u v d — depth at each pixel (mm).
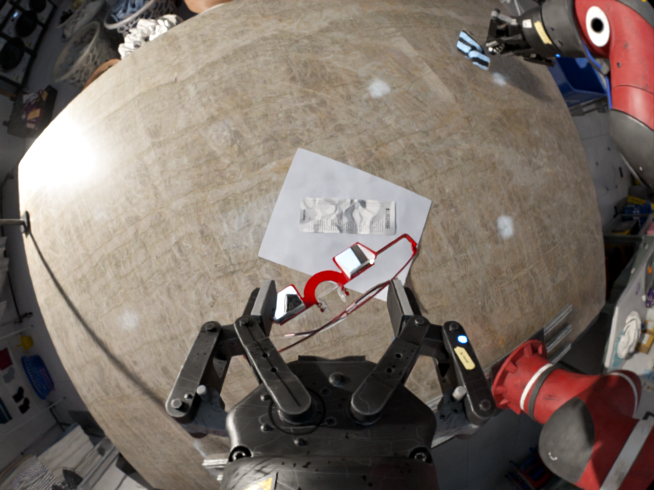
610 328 605
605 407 123
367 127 458
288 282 466
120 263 450
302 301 174
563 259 494
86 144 429
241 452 67
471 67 459
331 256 465
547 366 385
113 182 440
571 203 489
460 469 1523
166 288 457
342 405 85
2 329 997
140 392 465
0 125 739
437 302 481
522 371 428
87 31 754
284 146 454
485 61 418
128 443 472
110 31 982
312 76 448
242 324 124
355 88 453
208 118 444
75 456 815
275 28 437
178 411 77
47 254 435
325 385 94
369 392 82
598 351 870
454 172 469
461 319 485
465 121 465
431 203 470
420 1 444
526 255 486
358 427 76
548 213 485
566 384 302
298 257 464
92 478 820
